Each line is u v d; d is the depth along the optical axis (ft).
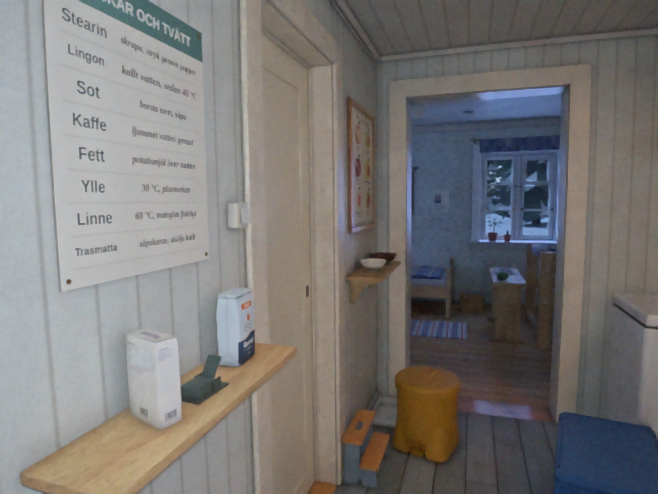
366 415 7.547
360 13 6.961
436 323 15.941
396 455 7.667
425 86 8.775
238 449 3.874
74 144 2.190
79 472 1.946
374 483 6.762
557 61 8.045
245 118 3.795
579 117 7.967
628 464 5.529
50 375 2.096
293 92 5.810
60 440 2.149
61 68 2.104
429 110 15.798
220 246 3.543
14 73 1.893
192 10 3.112
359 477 6.832
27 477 1.922
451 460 7.482
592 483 5.155
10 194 1.893
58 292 2.134
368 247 8.695
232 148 3.690
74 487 1.839
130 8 2.524
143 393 2.378
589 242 8.176
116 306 2.498
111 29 2.394
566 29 7.614
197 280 3.250
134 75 2.573
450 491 6.664
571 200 8.146
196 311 3.245
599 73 7.849
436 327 15.435
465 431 8.431
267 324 4.243
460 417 8.990
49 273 2.085
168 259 2.911
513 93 8.574
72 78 2.166
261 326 4.120
